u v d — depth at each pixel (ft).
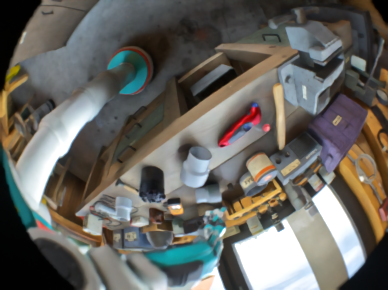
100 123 3.379
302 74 0.799
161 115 1.871
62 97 2.334
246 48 1.853
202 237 0.427
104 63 2.499
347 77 1.117
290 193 1.496
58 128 0.506
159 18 2.330
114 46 2.358
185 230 1.724
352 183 1.104
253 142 1.365
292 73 0.916
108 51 2.365
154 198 0.967
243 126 1.056
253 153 1.469
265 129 1.184
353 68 1.067
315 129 1.390
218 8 2.486
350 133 0.948
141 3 1.914
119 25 2.076
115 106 3.283
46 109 1.795
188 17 2.504
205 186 1.614
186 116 1.128
